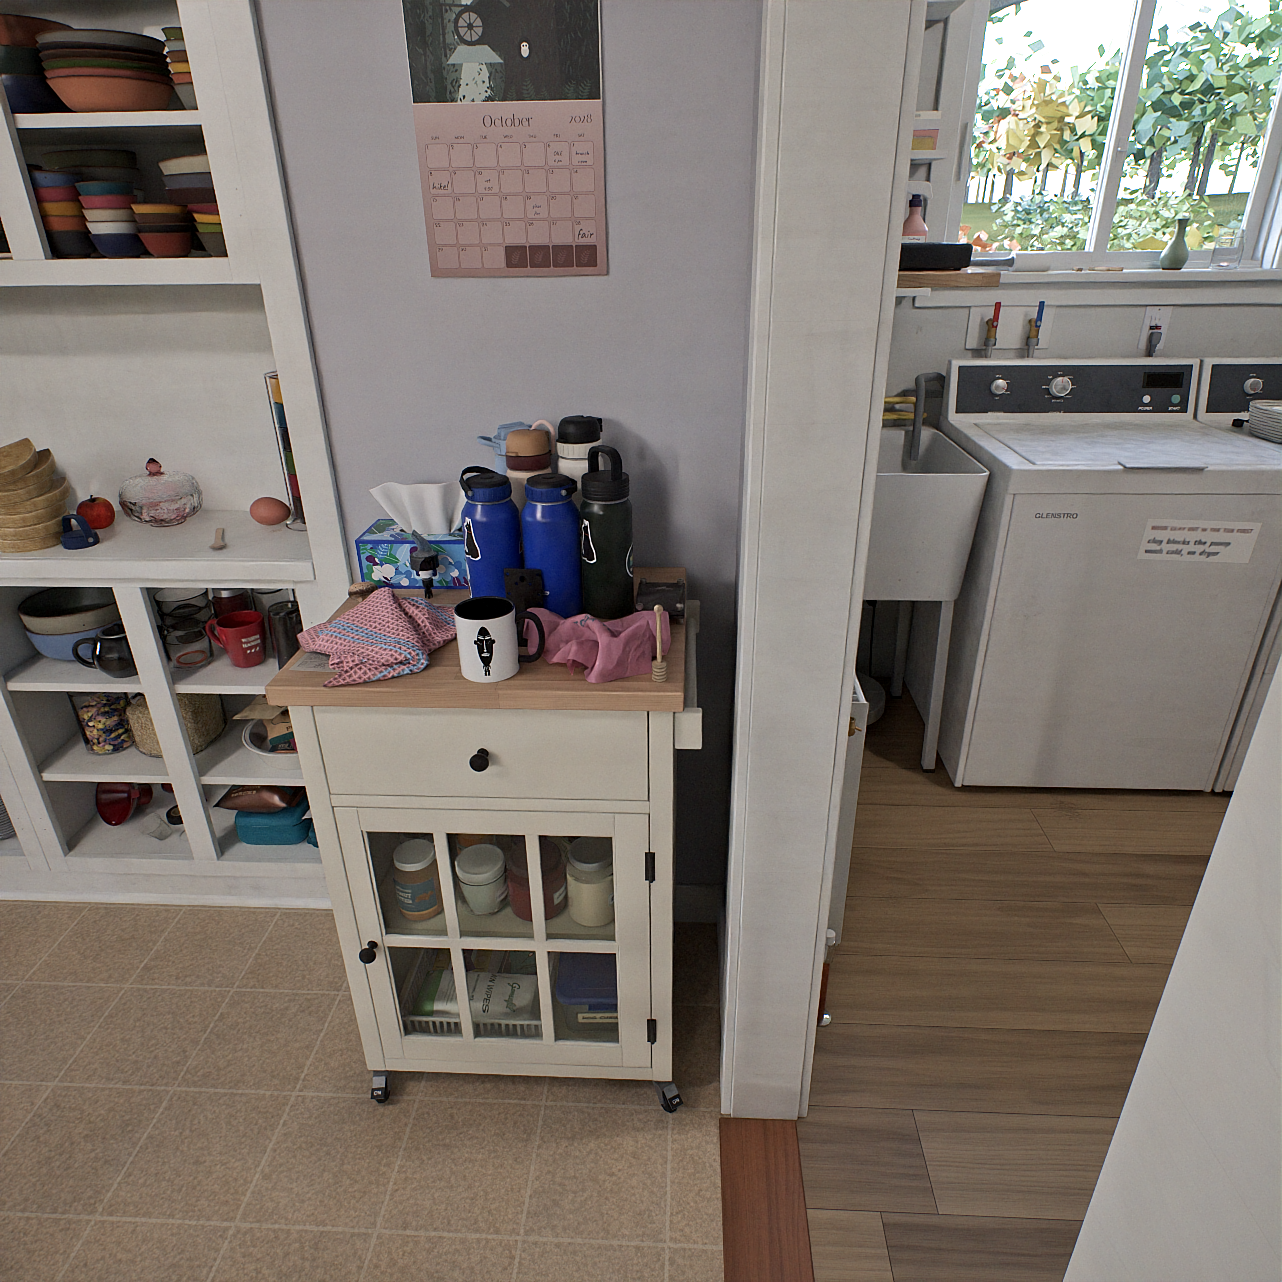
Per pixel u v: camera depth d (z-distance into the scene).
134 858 1.956
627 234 1.346
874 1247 1.317
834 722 1.154
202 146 1.586
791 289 0.924
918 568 2.176
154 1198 1.398
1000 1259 1.300
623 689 1.151
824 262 0.911
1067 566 2.064
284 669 1.217
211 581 1.640
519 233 1.347
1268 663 2.148
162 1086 1.582
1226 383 2.399
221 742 1.995
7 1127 1.512
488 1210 1.374
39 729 1.921
